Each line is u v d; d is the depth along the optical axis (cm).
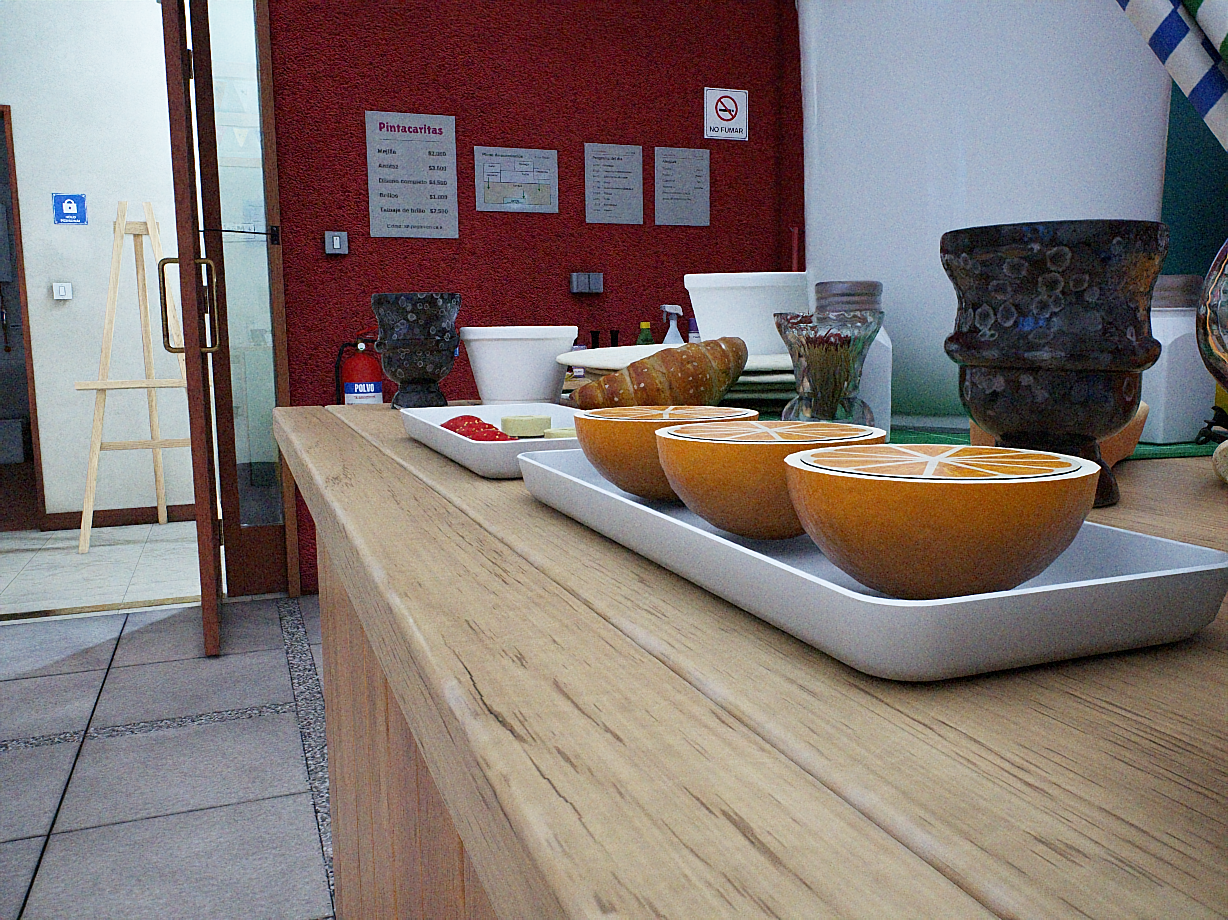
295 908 172.4
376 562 32.2
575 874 13.6
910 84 60.4
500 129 384.7
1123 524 36.6
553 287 399.3
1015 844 14.2
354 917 84.5
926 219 60.9
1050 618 20.5
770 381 78.2
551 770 16.7
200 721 256.8
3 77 482.1
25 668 299.5
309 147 361.3
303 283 366.0
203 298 356.2
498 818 16.6
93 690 280.2
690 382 67.1
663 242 413.5
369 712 64.9
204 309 359.9
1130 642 21.8
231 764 230.7
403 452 61.5
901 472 22.8
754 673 21.3
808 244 70.4
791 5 411.5
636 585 28.8
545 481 39.6
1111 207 59.9
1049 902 12.7
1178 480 46.6
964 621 19.7
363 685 67.2
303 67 357.5
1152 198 62.2
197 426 296.5
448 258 383.4
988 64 58.3
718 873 13.5
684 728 18.4
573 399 70.6
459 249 384.5
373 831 66.8
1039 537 22.1
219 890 178.3
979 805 15.3
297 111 358.5
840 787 16.3
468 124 380.2
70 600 376.0
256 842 194.9
